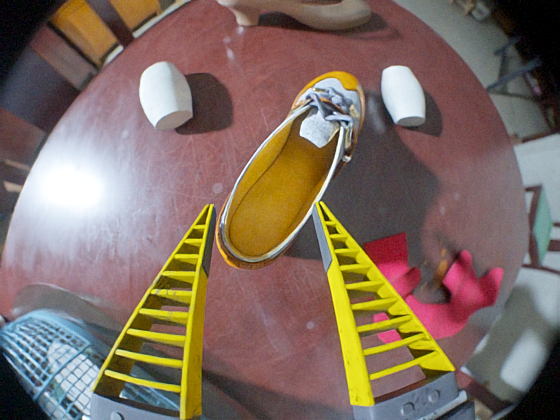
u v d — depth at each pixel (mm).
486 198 254
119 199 220
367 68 242
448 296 246
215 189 228
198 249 100
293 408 229
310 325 232
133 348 64
